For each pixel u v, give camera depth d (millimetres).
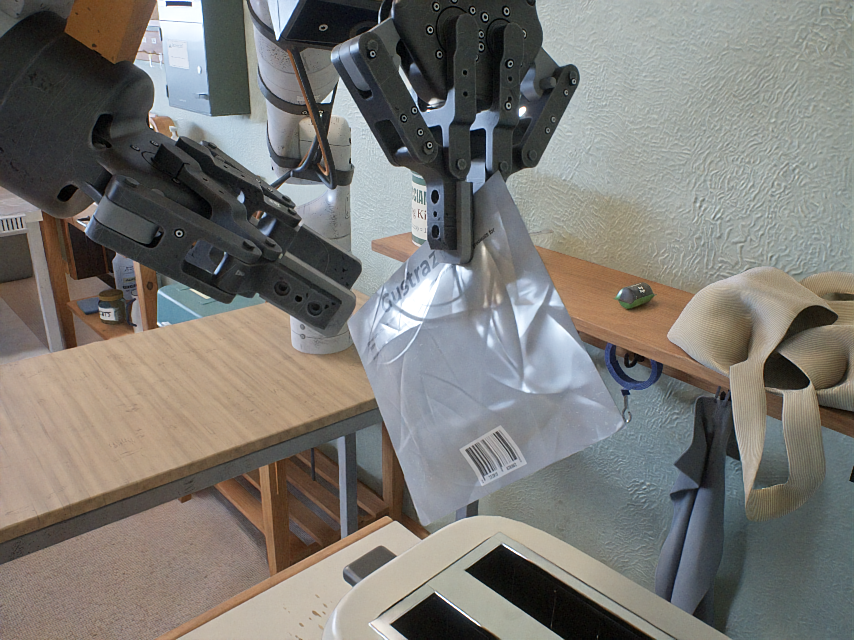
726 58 1096
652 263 1277
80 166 288
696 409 1184
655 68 1183
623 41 1214
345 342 1077
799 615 1234
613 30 1223
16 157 287
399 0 308
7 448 821
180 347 1072
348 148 969
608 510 1496
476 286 336
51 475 777
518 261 325
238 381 980
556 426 319
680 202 1209
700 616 1336
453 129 325
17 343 2646
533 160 354
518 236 324
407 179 1709
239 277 287
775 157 1079
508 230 327
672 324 1103
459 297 345
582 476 1527
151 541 2031
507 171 345
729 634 1349
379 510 1960
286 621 618
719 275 1189
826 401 854
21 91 279
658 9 1156
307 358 1049
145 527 2085
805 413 845
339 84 1810
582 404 308
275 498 1687
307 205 1020
